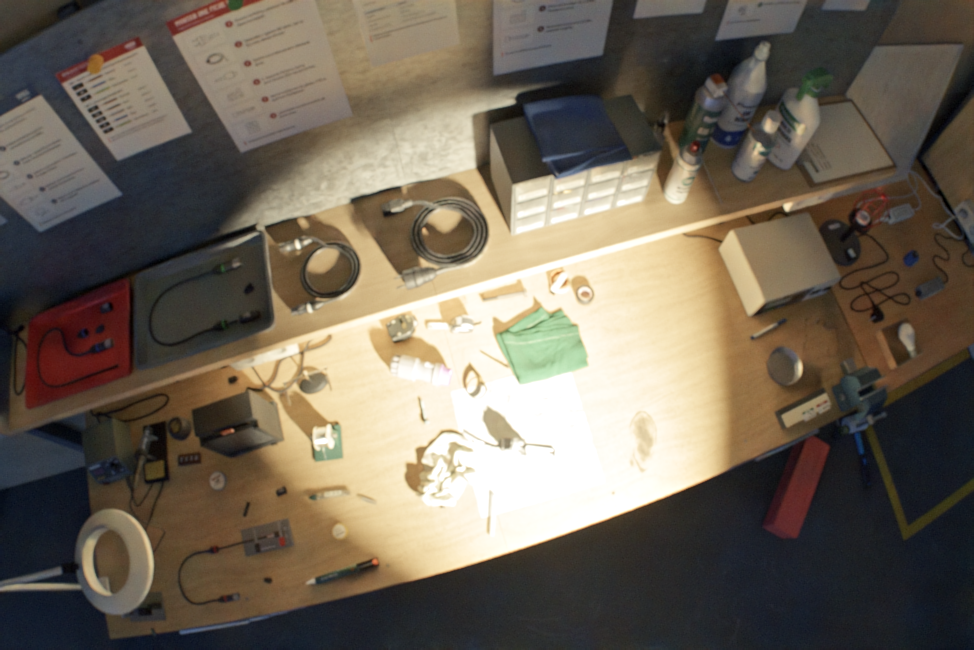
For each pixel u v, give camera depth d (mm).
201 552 1259
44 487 2139
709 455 1378
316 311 1008
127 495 1315
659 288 1559
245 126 822
